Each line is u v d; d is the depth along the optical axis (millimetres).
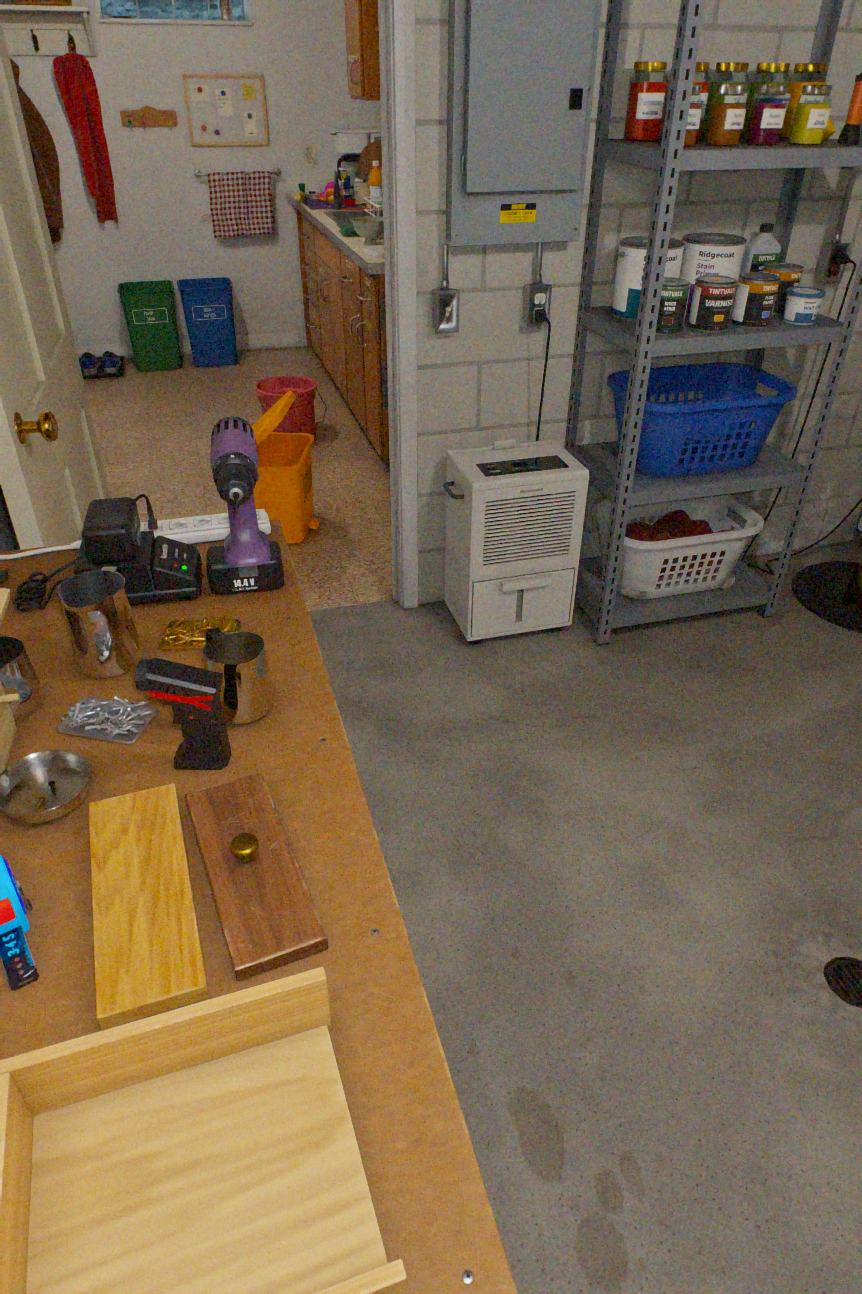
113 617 1058
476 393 2553
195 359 5166
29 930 779
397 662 2636
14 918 752
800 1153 1449
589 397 2665
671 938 1806
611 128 2246
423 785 2185
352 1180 595
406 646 2709
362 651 2684
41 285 1904
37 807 891
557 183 2184
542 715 2424
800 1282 1295
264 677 1006
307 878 831
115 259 5018
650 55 2176
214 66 4642
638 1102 1519
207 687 893
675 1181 1412
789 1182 1411
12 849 859
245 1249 560
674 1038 1620
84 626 1050
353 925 786
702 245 2304
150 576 1219
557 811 2112
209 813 878
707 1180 1413
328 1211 579
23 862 846
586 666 2624
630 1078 1555
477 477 2389
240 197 4953
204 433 4264
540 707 2455
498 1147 1454
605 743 2326
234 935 755
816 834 2054
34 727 1018
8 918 748
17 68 4332
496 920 1841
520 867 1963
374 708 2446
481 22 1944
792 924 1837
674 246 2252
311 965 751
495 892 1904
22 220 1796
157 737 1004
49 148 4572
